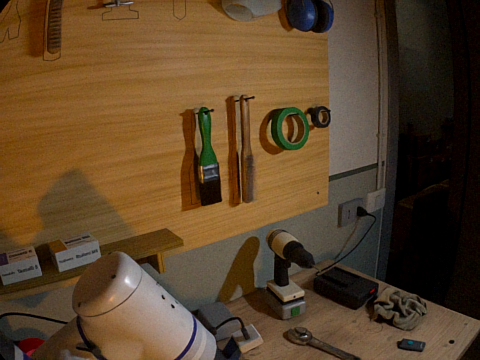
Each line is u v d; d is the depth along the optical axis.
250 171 0.912
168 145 0.840
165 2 0.756
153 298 0.430
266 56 0.947
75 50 0.668
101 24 0.686
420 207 2.559
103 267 0.431
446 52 5.743
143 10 0.731
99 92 0.720
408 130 4.713
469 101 1.950
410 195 4.662
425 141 4.955
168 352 0.436
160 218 0.865
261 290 1.139
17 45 0.585
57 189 0.707
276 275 1.026
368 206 1.400
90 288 0.409
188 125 0.859
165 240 0.809
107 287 0.392
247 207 1.012
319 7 0.927
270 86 0.975
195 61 0.834
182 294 0.986
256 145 0.987
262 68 0.948
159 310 0.431
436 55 5.500
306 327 0.948
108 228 0.792
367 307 1.010
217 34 0.851
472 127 1.932
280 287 1.015
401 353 0.797
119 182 0.788
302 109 1.059
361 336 0.887
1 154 0.619
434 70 5.511
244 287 1.115
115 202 0.791
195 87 0.849
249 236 1.084
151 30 0.754
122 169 0.786
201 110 0.824
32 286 0.623
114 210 0.793
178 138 0.851
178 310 0.462
